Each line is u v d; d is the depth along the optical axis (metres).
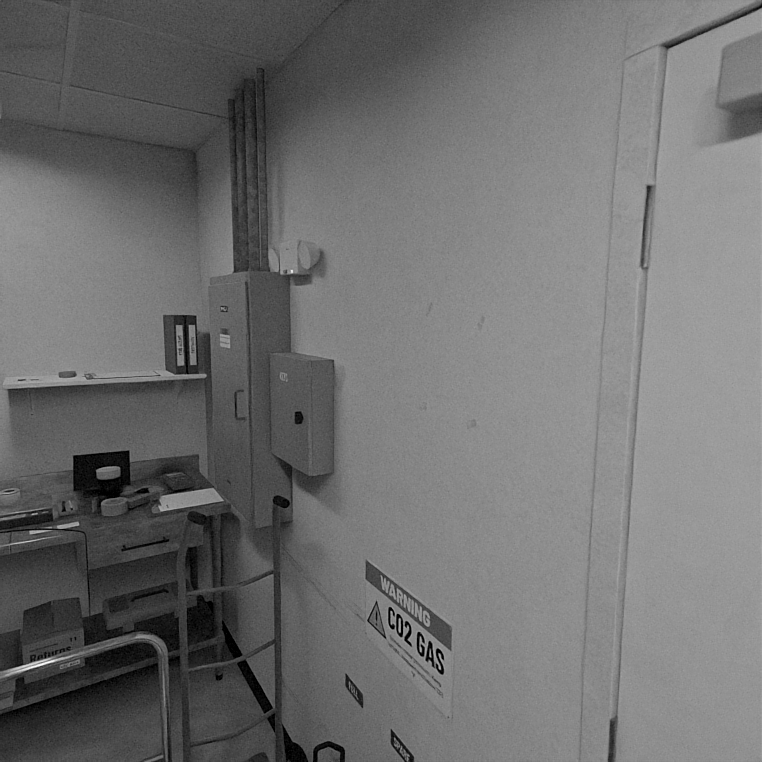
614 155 0.836
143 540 2.389
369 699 1.620
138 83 2.020
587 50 0.866
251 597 2.552
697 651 0.780
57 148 2.570
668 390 0.788
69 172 2.605
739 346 0.707
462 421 1.177
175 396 2.971
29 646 2.326
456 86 1.128
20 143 2.497
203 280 2.930
